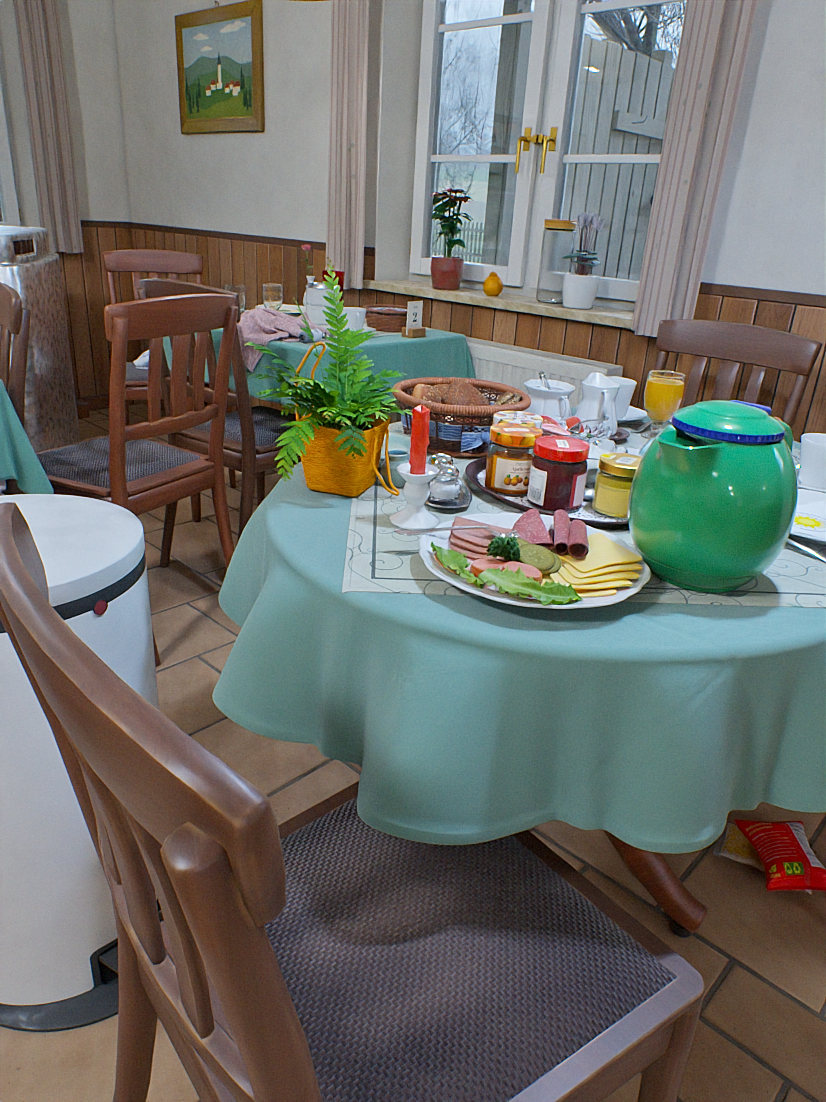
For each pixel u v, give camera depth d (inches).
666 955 29.95
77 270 158.41
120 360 66.38
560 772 30.22
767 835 57.47
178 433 94.03
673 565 32.22
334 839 33.67
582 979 28.20
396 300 116.89
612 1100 42.20
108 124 154.20
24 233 103.73
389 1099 24.02
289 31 118.30
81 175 153.53
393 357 92.62
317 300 101.28
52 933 42.76
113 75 152.05
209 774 12.39
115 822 18.79
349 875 31.76
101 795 18.31
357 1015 26.33
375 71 108.98
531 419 44.77
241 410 84.88
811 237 77.05
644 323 87.23
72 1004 44.80
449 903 30.71
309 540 36.00
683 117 78.86
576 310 95.52
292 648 33.21
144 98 148.57
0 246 97.67
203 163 141.12
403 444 49.51
